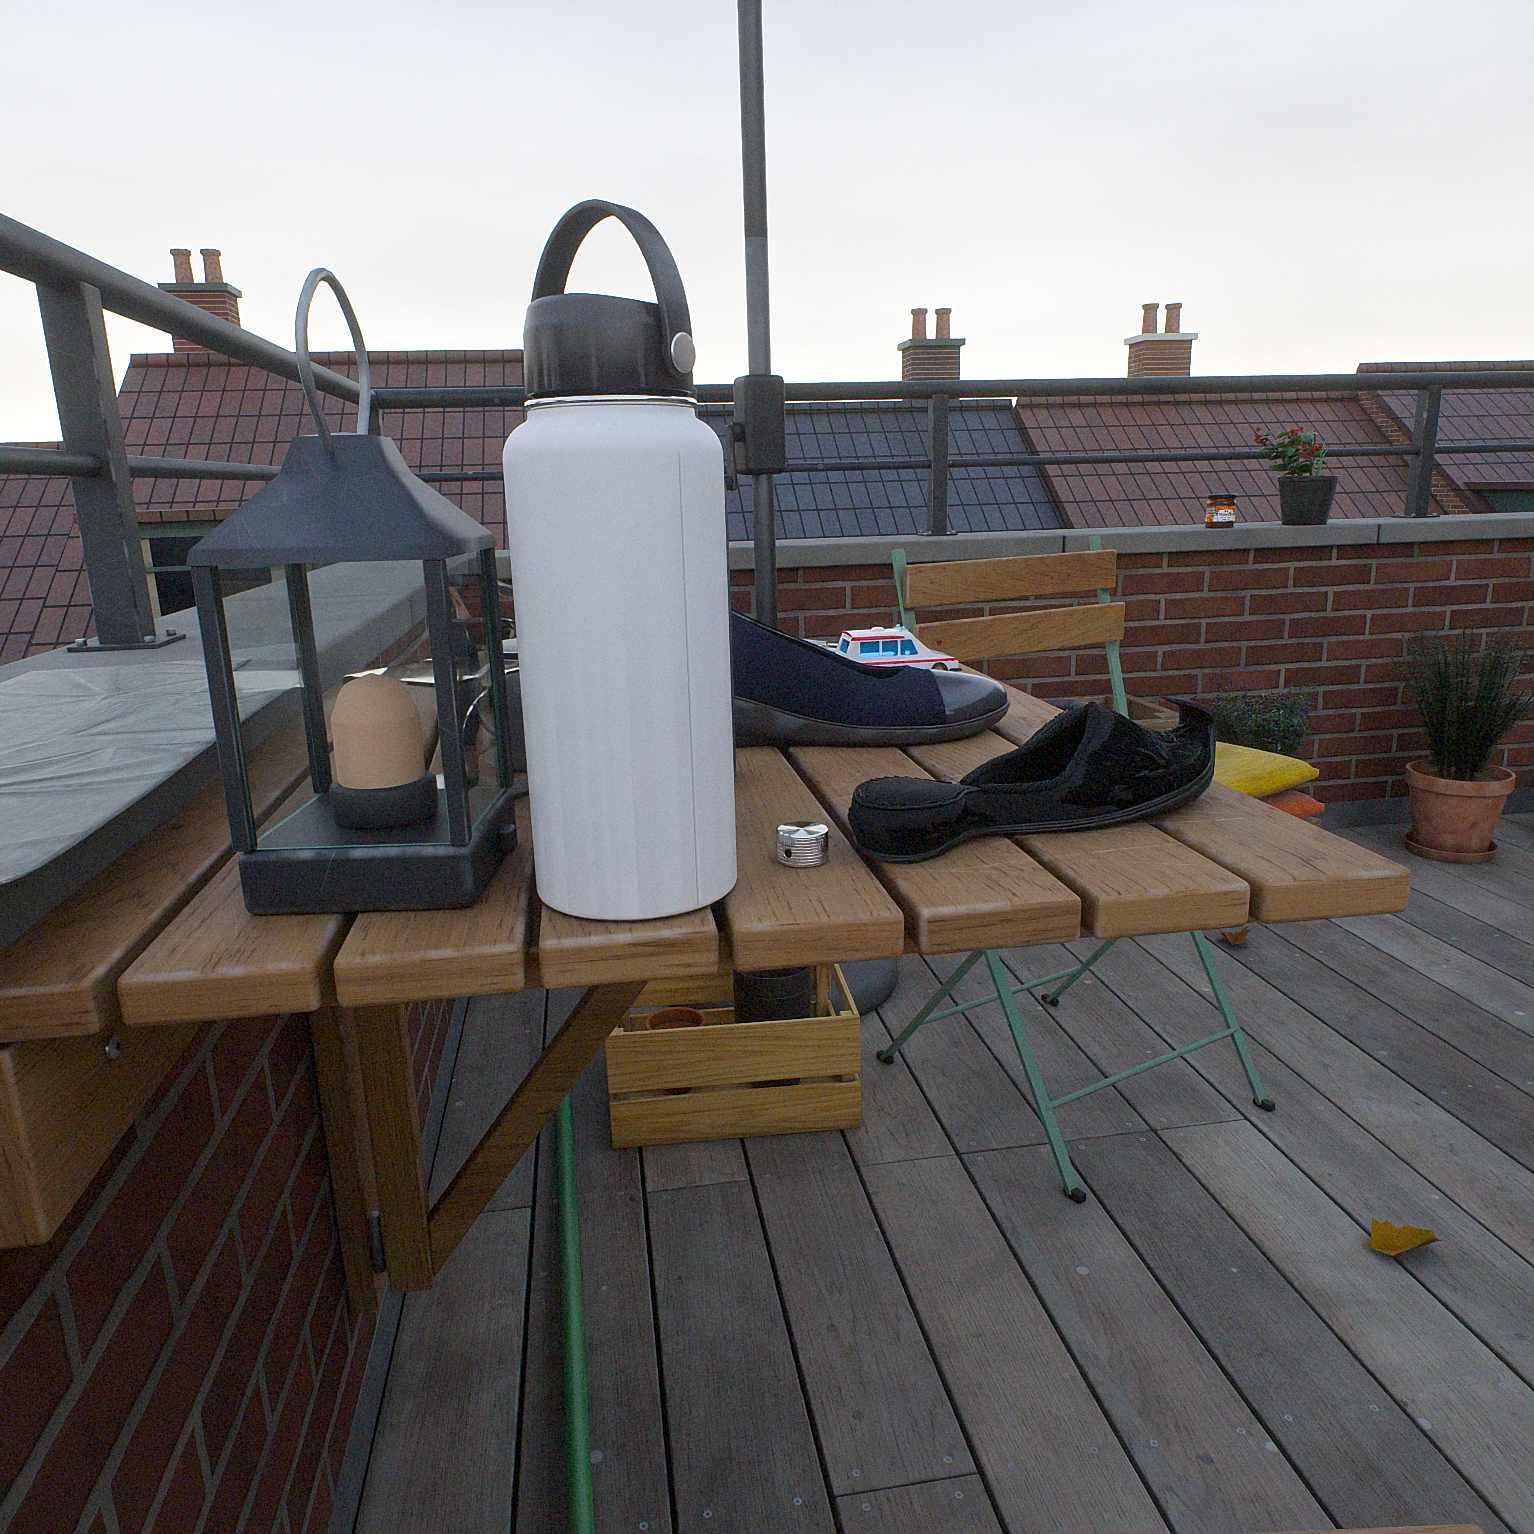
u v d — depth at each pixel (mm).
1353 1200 1437
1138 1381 1161
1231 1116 1631
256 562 444
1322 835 554
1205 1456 1071
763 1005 1652
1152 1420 1113
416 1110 1020
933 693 772
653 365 426
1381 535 2717
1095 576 1729
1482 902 2398
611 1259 1368
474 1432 1122
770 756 744
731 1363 1201
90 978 426
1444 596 2811
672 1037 1559
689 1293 1306
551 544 430
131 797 522
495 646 546
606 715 442
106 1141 498
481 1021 1993
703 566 446
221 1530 712
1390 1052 1796
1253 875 506
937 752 743
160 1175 656
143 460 1136
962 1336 1229
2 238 859
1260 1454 1071
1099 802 564
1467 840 2624
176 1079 689
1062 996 2022
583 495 421
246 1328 783
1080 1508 1020
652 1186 1508
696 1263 1356
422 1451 1102
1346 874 502
